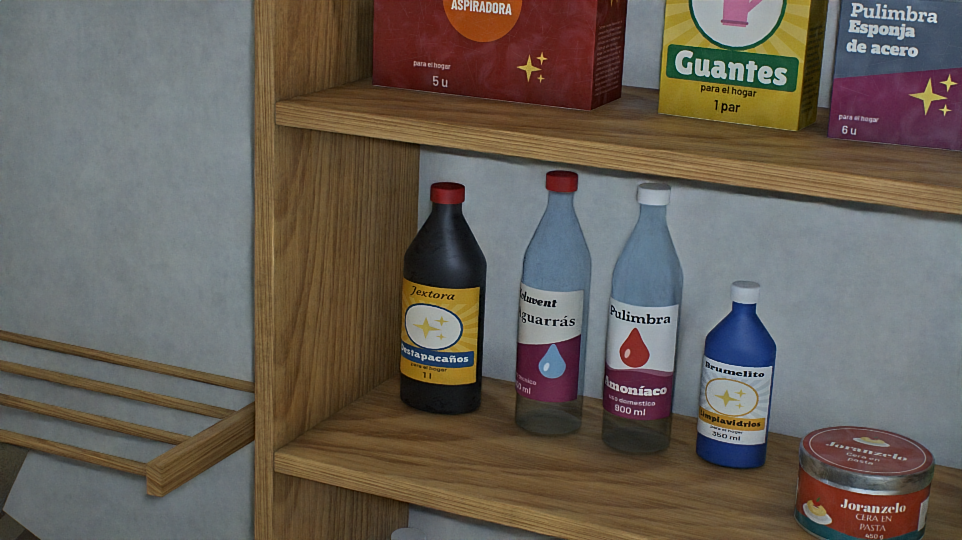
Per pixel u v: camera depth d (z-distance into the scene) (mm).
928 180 1250
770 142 1378
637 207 1706
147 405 2063
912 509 1407
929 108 1373
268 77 1464
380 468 1542
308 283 1584
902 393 1633
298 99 1488
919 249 1590
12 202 2075
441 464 1557
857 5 1371
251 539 2045
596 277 1747
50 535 2193
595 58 1483
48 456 2158
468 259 1641
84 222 2032
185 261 1980
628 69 1672
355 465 1546
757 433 1565
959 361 1600
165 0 1897
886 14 1365
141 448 2085
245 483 2026
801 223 1634
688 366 1727
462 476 1531
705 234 1681
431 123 1406
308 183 1553
